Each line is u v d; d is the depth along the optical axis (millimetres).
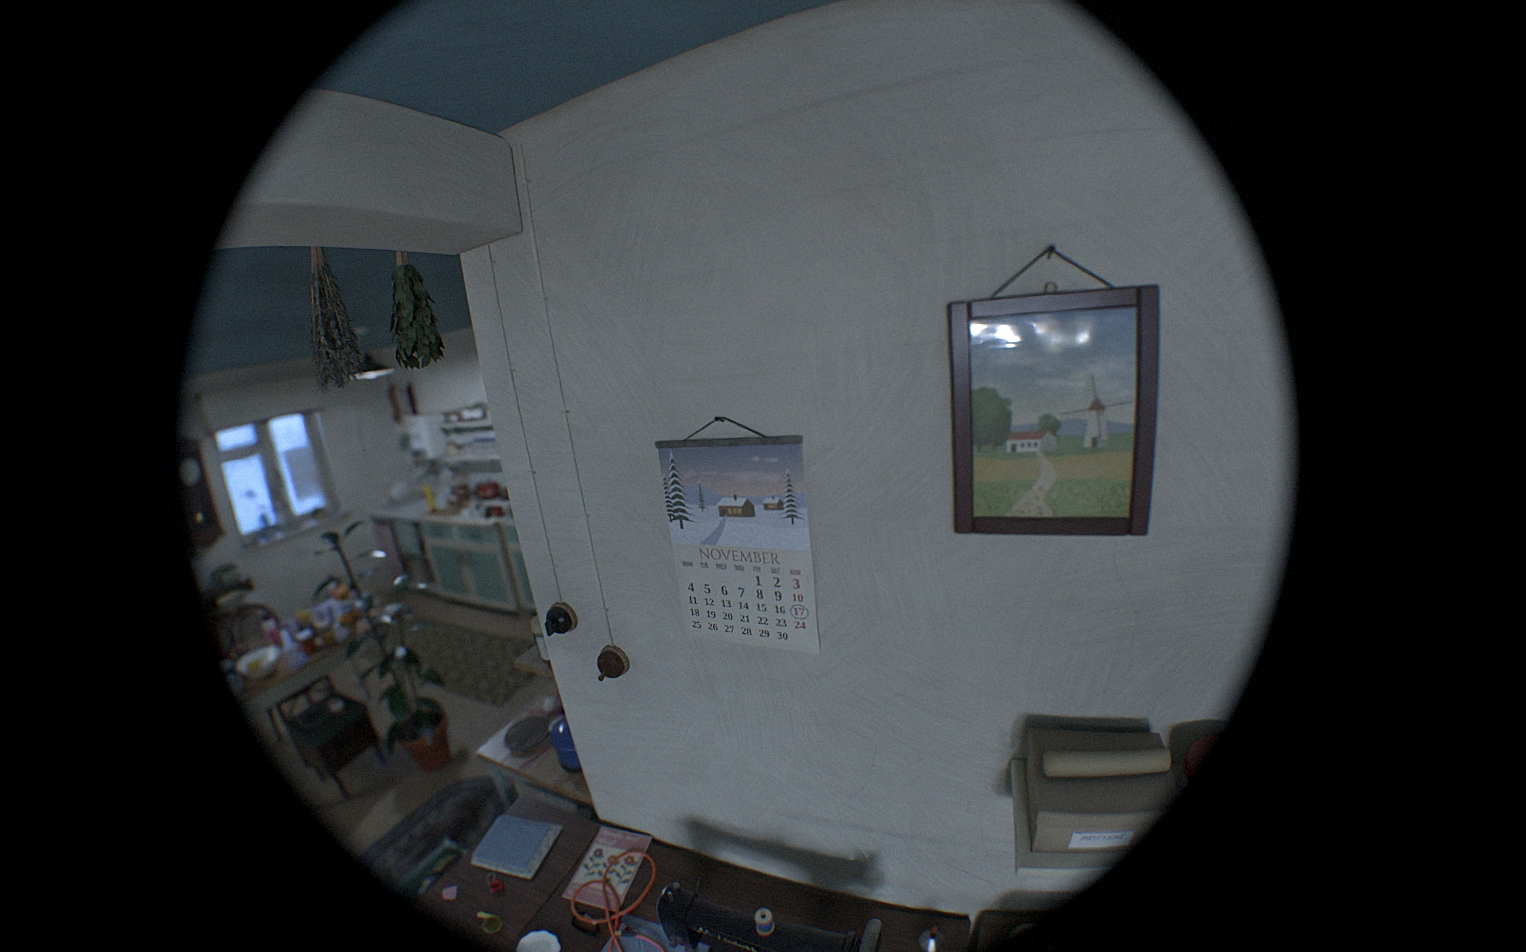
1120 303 534
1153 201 503
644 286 789
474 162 747
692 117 690
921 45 555
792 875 1011
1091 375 573
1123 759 562
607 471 914
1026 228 568
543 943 868
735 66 646
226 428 3256
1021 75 523
